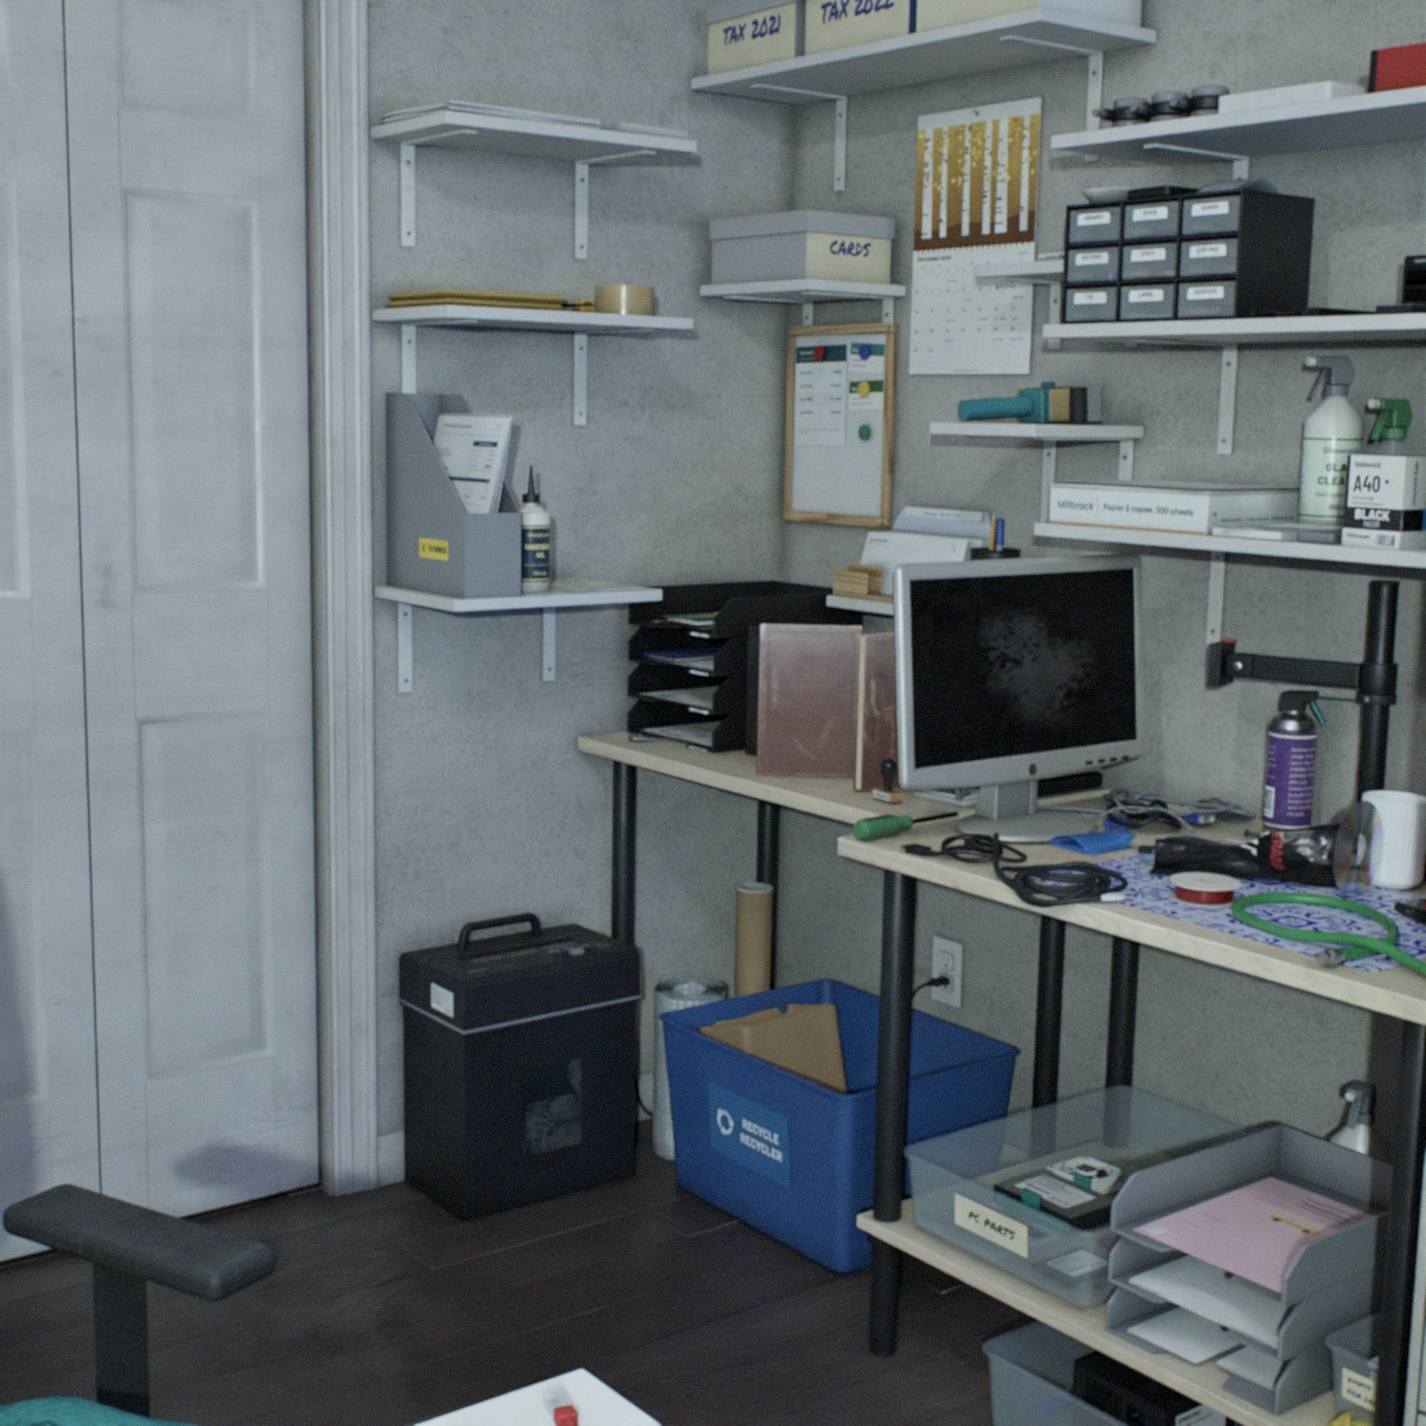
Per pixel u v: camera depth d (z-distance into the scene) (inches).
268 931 124.14
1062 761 107.52
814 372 139.27
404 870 128.11
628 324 121.80
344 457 121.02
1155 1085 119.63
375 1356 106.48
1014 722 105.23
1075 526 107.75
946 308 128.39
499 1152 124.98
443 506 117.67
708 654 135.52
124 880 117.70
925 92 128.66
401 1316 111.19
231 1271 57.34
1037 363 122.67
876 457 134.80
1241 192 98.25
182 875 120.00
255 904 123.43
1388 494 92.36
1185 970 117.04
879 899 138.67
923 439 131.40
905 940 103.93
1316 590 107.58
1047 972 120.85
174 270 114.63
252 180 116.73
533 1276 116.62
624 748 130.18
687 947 143.60
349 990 126.25
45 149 109.16
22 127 108.25
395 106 120.46
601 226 130.74
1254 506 103.35
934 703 101.54
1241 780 112.65
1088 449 119.88
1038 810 109.70
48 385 111.00
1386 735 102.15
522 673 131.64
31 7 107.69
